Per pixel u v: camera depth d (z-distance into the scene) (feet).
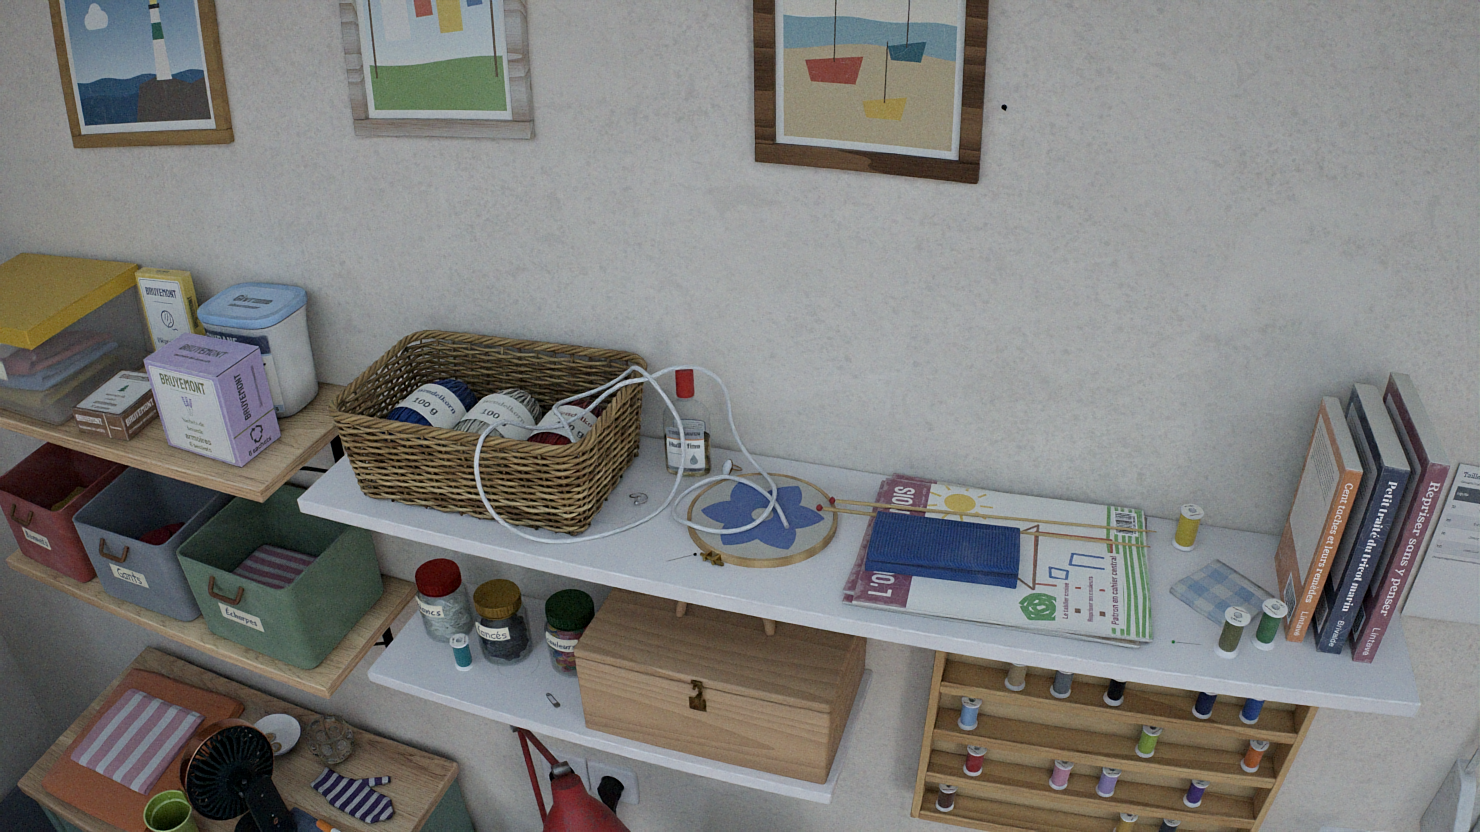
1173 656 2.963
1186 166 2.957
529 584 4.755
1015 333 3.422
